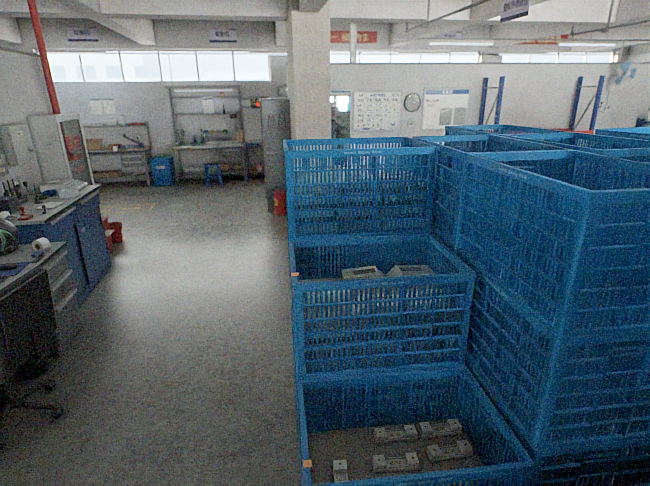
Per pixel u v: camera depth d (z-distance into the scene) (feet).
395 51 30.520
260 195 25.082
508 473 3.506
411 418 5.143
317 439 4.705
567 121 23.520
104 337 10.538
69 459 7.006
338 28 28.910
